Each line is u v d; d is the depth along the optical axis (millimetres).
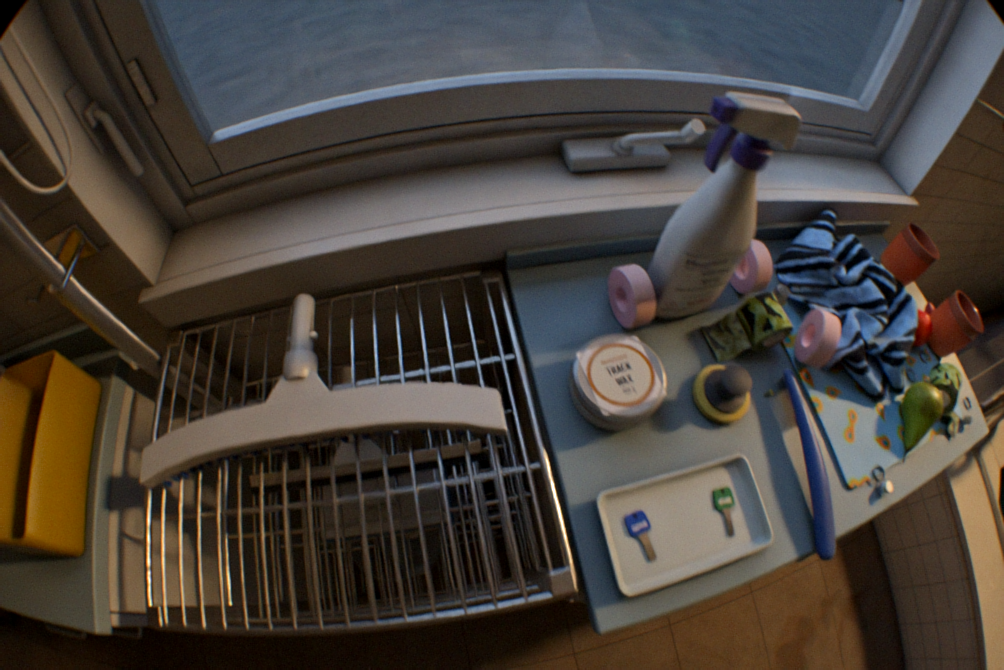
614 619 333
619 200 473
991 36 230
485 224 452
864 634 960
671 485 388
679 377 449
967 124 372
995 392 866
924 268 466
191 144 382
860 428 409
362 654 1013
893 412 418
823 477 361
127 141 329
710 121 512
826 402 427
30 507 258
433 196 474
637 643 1034
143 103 314
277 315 534
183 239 455
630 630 1054
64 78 217
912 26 326
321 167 460
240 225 461
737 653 995
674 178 499
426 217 457
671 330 478
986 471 793
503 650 1034
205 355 530
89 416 395
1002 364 987
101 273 370
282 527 880
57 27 175
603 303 495
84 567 317
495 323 481
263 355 608
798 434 414
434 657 1020
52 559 312
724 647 1008
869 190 529
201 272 425
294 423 372
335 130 433
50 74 195
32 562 303
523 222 459
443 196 474
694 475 391
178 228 463
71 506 325
